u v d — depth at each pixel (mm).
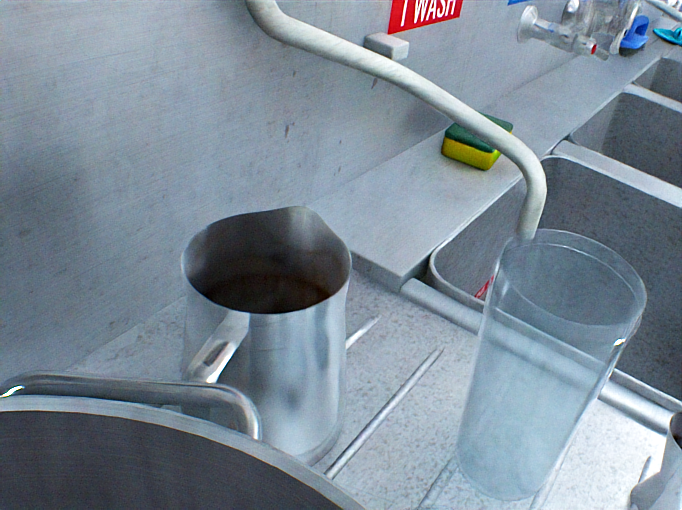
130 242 395
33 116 296
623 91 1150
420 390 449
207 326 299
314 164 561
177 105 384
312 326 312
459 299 534
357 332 478
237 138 451
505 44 872
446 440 417
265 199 515
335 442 389
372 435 406
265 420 327
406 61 635
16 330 336
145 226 402
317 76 509
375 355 467
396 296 530
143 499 192
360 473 379
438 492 379
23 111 289
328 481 168
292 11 446
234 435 172
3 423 161
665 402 485
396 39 556
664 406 487
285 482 172
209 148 428
